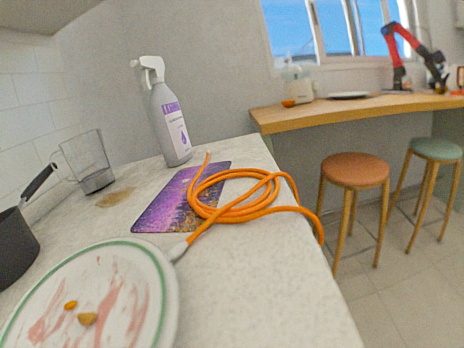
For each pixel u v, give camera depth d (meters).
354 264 0.940
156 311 0.104
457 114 0.797
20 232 0.176
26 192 0.241
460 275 0.551
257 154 0.395
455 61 0.821
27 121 0.328
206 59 0.964
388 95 0.779
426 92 0.754
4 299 0.117
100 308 0.116
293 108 0.780
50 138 0.409
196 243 0.189
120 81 0.828
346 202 0.683
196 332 0.102
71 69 0.496
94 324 0.101
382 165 0.670
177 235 0.207
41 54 0.351
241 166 0.354
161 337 0.086
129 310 0.115
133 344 0.084
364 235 1.106
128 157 0.844
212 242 0.186
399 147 1.171
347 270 0.922
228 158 0.411
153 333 0.089
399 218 1.112
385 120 1.089
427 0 0.661
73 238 0.236
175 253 0.169
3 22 0.203
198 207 0.229
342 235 0.738
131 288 0.135
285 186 0.254
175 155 0.430
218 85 1.029
